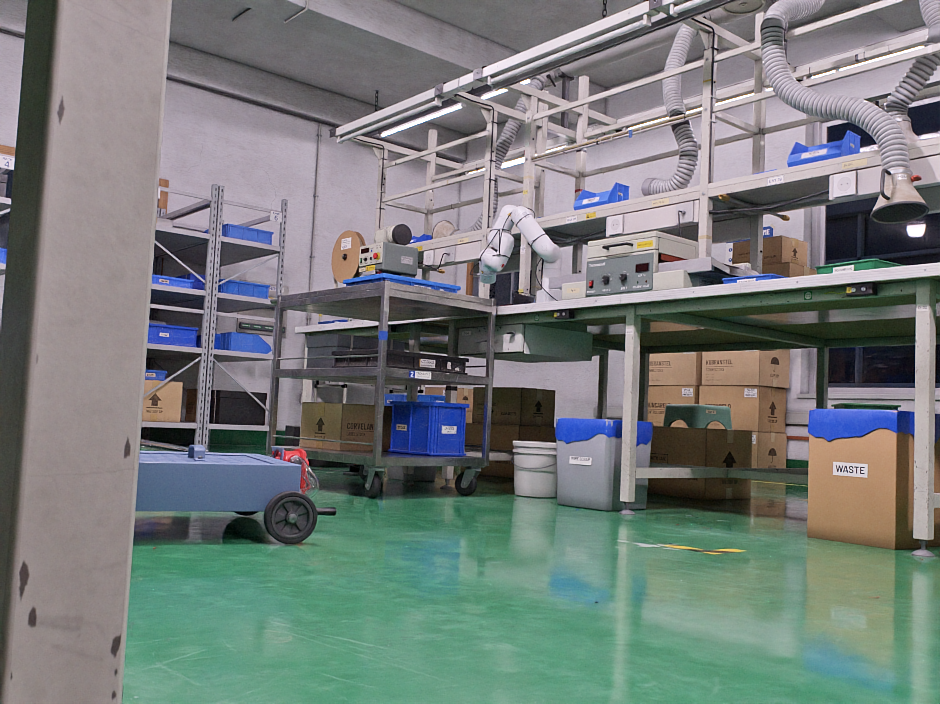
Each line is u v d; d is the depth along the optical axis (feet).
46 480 0.962
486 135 15.494
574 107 14.006
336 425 12.372
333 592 5.217
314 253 28.629
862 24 21.322
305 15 21.141
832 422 9.083
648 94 26.173
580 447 11.329
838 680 3.830
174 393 21.702
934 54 10.404
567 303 11.483
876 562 7.566
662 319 11.233
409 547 7.172
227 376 26.627
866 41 21.212
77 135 0.991
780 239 12.972
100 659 0.993
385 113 15.954
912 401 19.731
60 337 0.975
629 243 11.116
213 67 26.263
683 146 12.933
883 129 9.653
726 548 8.024
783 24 11.014
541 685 3.554
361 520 8.868
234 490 6.960
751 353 21.264
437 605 4.988
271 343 27.579
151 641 3.944
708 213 11.894
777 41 10.960
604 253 11.518
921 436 8.186
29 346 0.960
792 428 21.856
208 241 22.202
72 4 0.991
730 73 24.059
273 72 27.409
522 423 16.986
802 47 22.483
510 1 22.070
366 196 29.960
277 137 27.882
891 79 20.676
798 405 21.785
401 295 11.331
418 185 31.373
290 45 25.333
